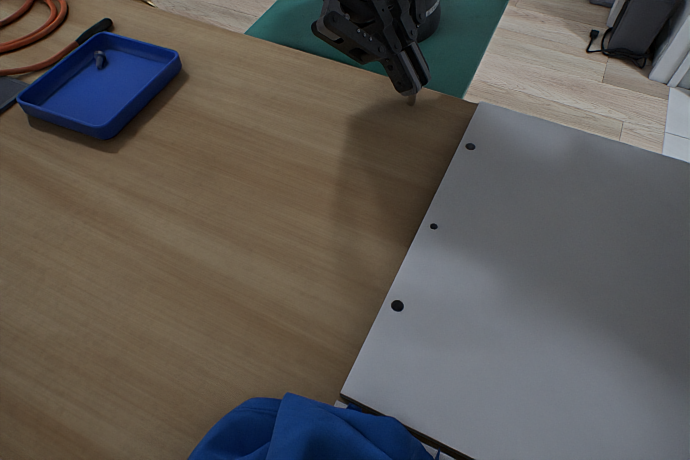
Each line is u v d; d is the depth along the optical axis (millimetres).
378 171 391
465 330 290
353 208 368
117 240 350
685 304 301
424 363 278
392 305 307
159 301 321
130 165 394
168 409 279
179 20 521
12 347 301
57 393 285
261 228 357
